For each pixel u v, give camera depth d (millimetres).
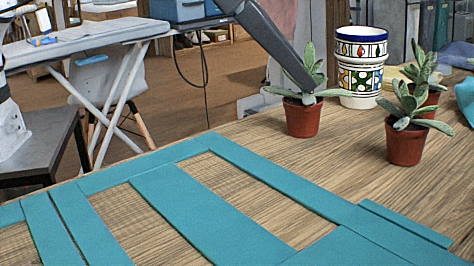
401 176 424
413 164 438
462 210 356
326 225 358
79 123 1150
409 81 682
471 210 354
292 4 2315
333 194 395
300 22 2650
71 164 2426
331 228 353
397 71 745
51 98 3741
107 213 392
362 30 622
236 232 350
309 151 493
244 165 462
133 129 2887
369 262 302
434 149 475
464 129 521
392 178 422
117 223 376
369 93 591
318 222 363
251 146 516
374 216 356
